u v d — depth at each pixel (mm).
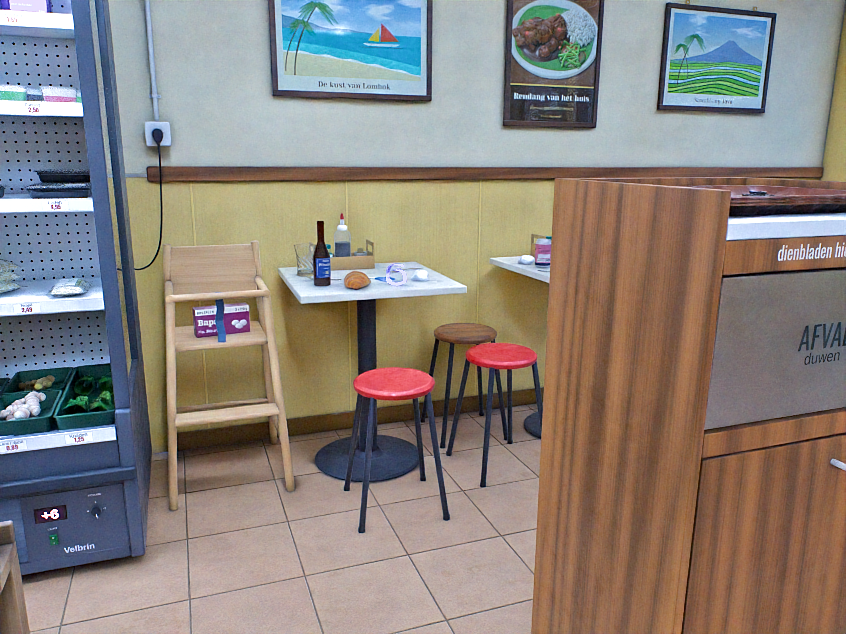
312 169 2674
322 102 2650
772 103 3410
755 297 1001
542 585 1517
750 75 3307
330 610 1807
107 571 1966
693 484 1041
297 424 2903
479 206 2977
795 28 3354
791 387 1074
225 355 2741
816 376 1088
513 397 3254
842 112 3479
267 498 2388
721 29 3190
